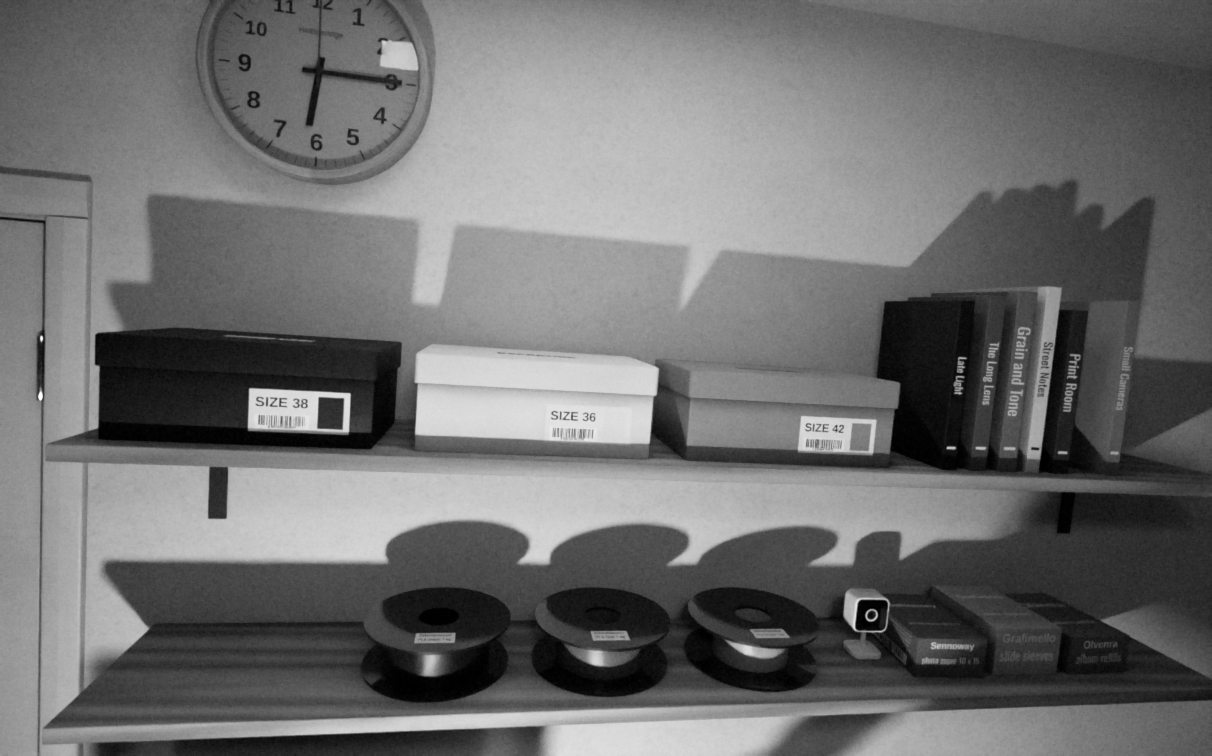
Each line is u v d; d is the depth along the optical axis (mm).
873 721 1210
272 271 965
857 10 1088
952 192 1146
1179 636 1317
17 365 919
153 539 968
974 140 1145
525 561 1069
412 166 987
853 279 1128
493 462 796
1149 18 1045
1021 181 1168
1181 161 1222
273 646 938
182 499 970
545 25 1003
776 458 893
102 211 920
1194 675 1060
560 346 1049
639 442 857
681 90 1048
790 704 896
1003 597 1129
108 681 828
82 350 918
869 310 1138
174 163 930
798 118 1086
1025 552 1236
